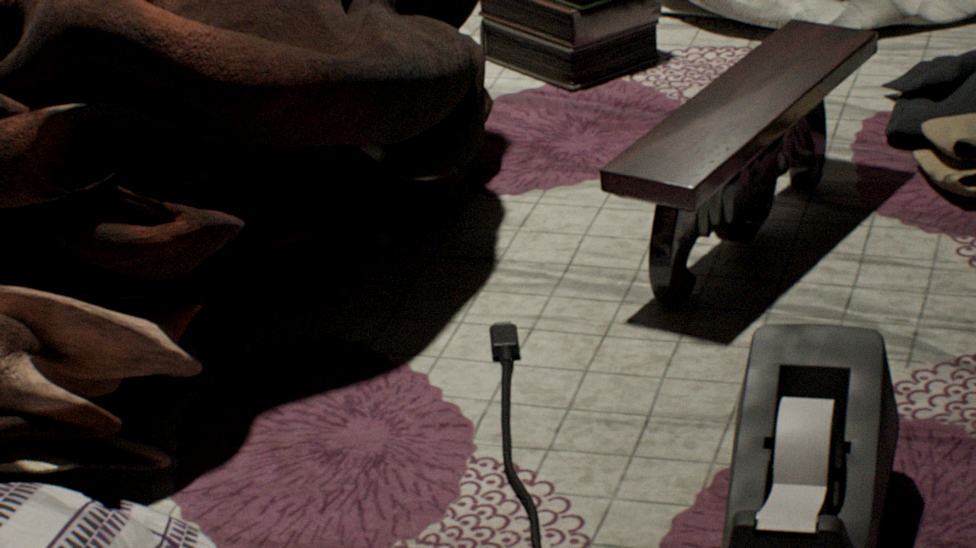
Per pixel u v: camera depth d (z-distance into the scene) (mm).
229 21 1023
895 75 1304
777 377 876
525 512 901
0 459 856
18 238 922
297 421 977
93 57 918
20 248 925
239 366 1024
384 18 1034
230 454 953
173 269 928
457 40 1064
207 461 949
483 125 1118
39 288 924
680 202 1003
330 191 1130
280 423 976
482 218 1153
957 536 871
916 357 1001
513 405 979
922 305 1045
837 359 879
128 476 941
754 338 891
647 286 1076
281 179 1080
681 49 1359
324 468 939
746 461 847
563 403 979
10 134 878
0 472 850
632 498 906
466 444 953
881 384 868
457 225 1147
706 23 1398
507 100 1298
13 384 864
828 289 1064
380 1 1068
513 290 1078
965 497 895
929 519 882
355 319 1060
